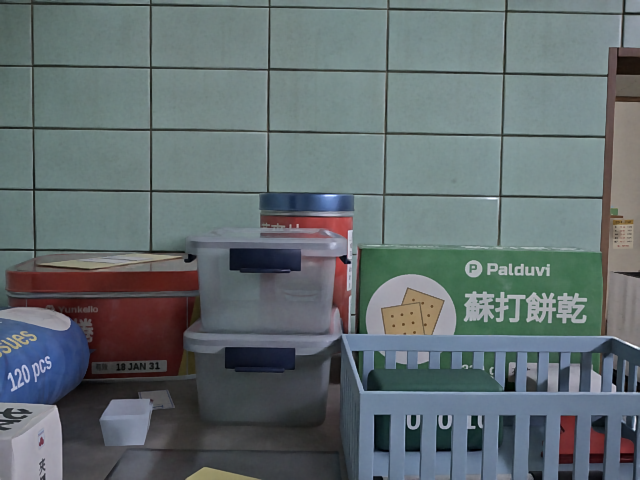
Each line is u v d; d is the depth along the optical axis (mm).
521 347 465
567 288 557
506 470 392
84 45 829
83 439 439
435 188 845
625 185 4599
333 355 674
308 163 841
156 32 829
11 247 845
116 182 841
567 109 839
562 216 848
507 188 845
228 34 829
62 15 826
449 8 830
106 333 569
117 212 843
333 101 836
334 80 834
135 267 605
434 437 327
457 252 558
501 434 421
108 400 523
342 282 678
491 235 849
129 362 575
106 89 833
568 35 833
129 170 840
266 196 673
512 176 844
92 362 569
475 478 349
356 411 338
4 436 279
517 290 558
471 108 838
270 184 843
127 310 571
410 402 325
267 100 837
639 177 4596
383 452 417
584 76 838
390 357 463
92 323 566
